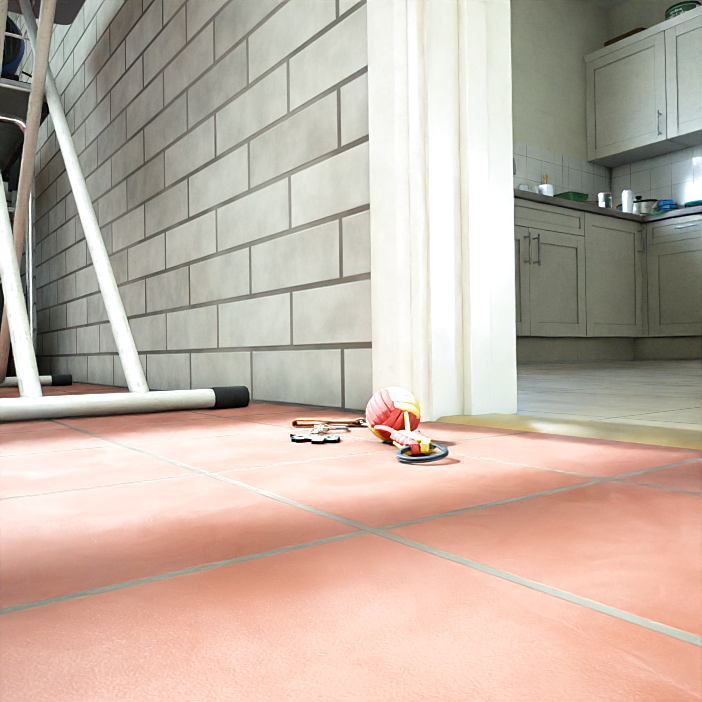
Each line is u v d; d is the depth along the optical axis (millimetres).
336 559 207
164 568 200
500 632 151
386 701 122
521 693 124
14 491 321
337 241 750
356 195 720
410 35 628
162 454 436
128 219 1374
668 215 3945
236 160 960
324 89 770
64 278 1849
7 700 124
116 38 1434
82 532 243
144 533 241
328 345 767
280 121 854
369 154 669
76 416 713
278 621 159
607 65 4601
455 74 648
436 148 631
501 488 311
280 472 363
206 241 1049
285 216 846
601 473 345
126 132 1381
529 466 370
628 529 236
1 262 805
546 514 260
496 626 154
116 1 1433
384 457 410
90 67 1610
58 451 457
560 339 3685
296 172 823
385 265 651
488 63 677
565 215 3637
